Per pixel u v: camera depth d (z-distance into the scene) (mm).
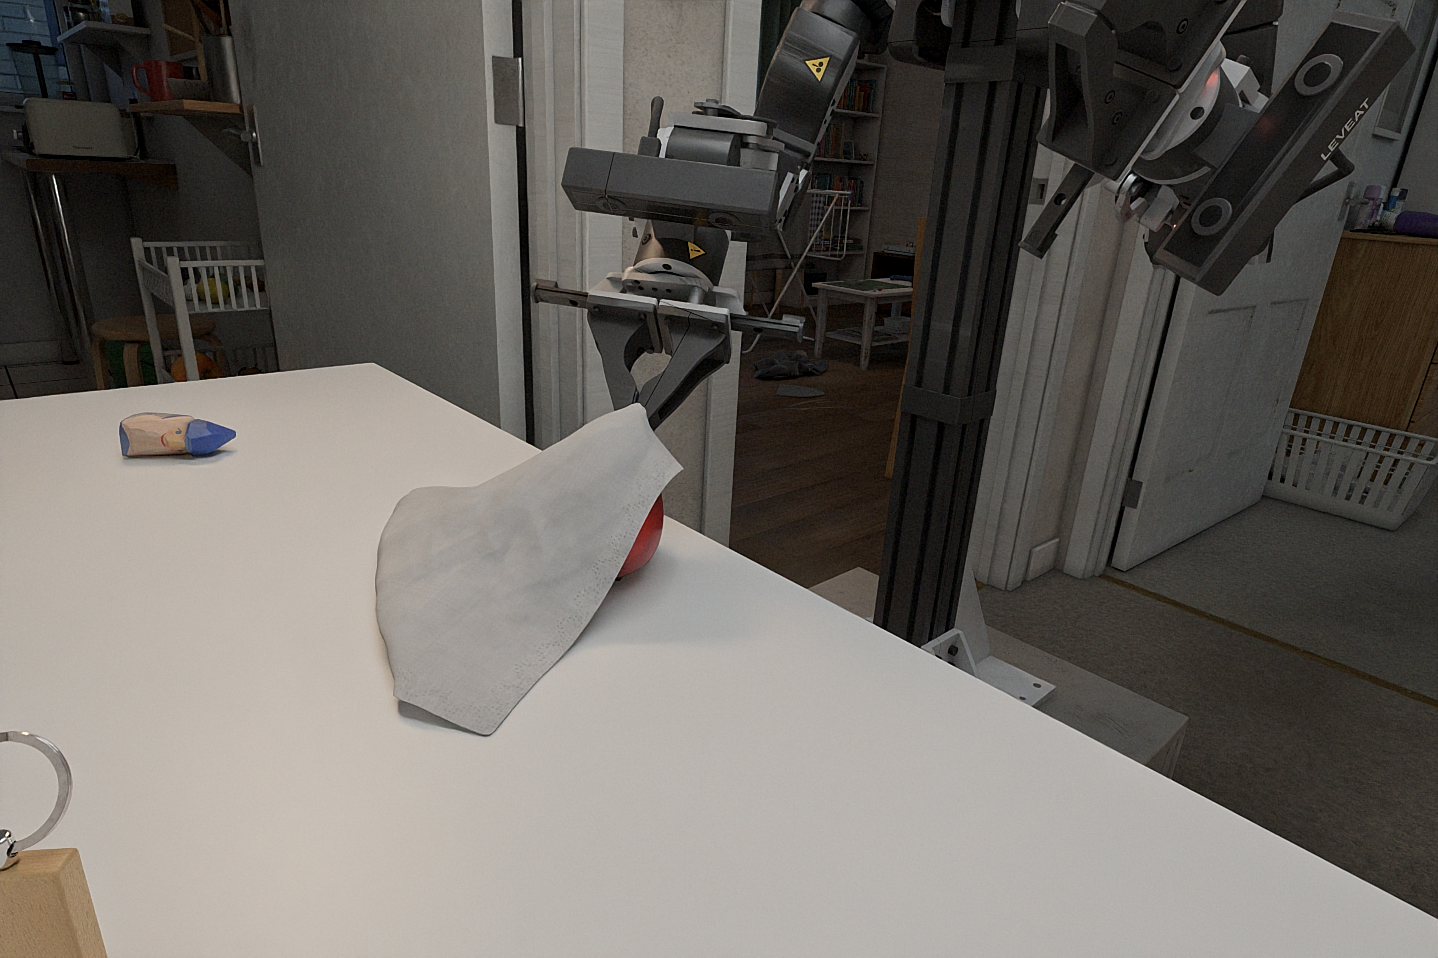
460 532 441
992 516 2152
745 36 1106
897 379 4429
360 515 544
